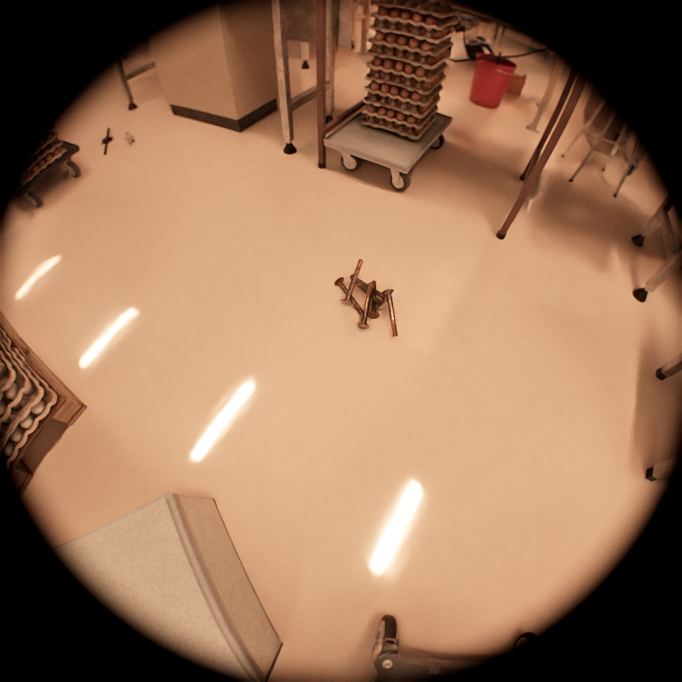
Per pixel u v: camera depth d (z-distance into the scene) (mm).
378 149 1320
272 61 1544
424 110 1264
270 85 1633
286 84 1260
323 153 1420
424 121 1333
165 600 466
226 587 556
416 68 1141
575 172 1515
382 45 1105
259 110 1681
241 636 481
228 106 1527
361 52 2418
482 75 1793
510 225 1215
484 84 1828
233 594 564
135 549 504
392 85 1238
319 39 1007
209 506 717
